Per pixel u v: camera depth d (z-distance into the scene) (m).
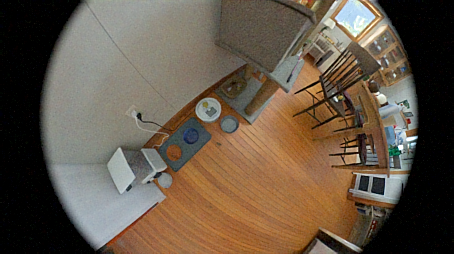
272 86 0.393
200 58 0.439
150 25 0.142
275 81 0.316
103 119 0.177
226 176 0.623
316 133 0.865
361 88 0.372
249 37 0.259
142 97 0.315
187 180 0.571
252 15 0.181
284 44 0.200
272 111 0.867
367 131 0.232
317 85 1.241
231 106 0.800
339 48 0.861
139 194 0.312
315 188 0.622
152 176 0.426
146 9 0.093
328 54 1.220
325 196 0.578
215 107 0.699
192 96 0.666
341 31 0.638
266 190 0.606
